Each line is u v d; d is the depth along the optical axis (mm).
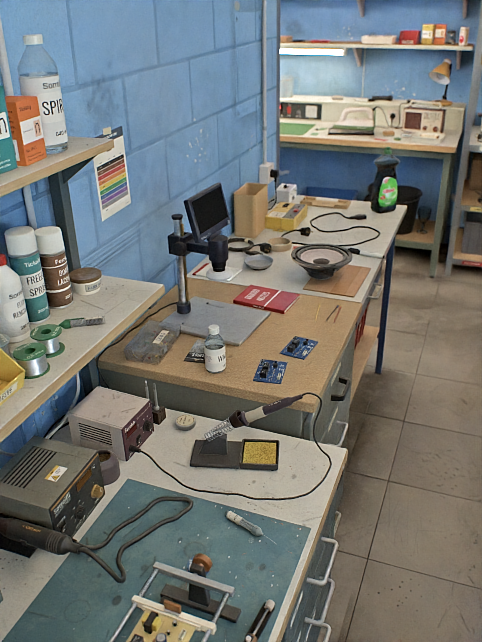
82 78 1432
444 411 2822
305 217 2619
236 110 2322
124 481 1355
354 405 2880
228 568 1144
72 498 1187
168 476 1366
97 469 1264
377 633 1865
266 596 1089
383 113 4155
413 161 4420
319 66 4356
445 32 3846
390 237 2398
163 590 1086
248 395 1514
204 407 1591
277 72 2705
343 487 2416
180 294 1810
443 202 3823
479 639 1835
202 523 1242
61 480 1183
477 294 3851
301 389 1506
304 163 4721
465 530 2208
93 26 1438
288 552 1173
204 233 1623
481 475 2452
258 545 1190
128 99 1626
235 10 2167
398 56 4140
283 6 4258
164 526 1237
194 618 943
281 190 2753
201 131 2065
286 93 4360
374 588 2007
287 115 4395
